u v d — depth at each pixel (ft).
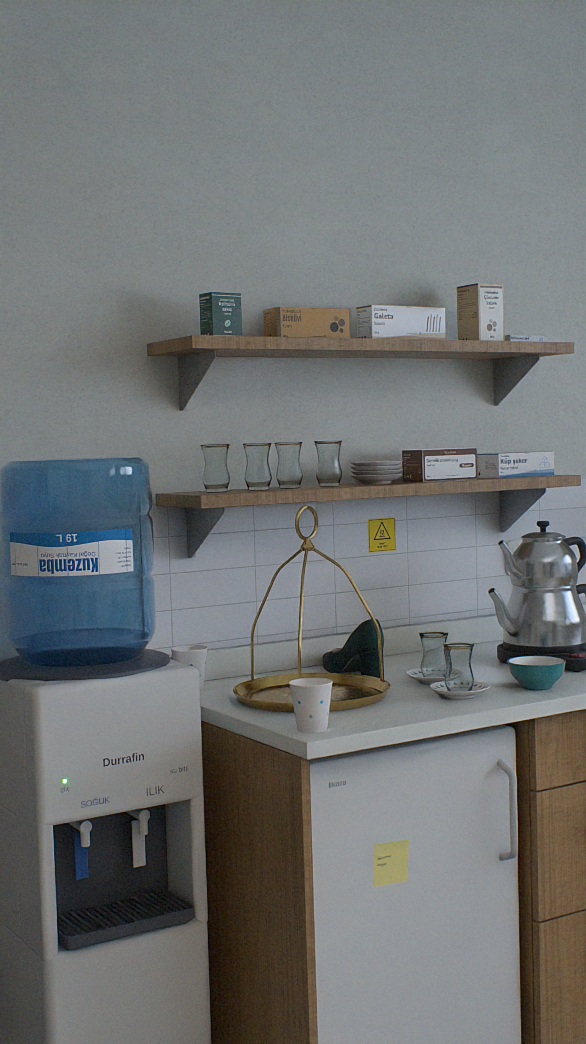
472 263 9.838
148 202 8.415
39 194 8.028
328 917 7.212
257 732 7.270
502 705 7.594
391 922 7.443
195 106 8.566
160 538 8.524
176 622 8.609
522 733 7.928
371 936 7.373
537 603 8.793
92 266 8.229
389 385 9.477
